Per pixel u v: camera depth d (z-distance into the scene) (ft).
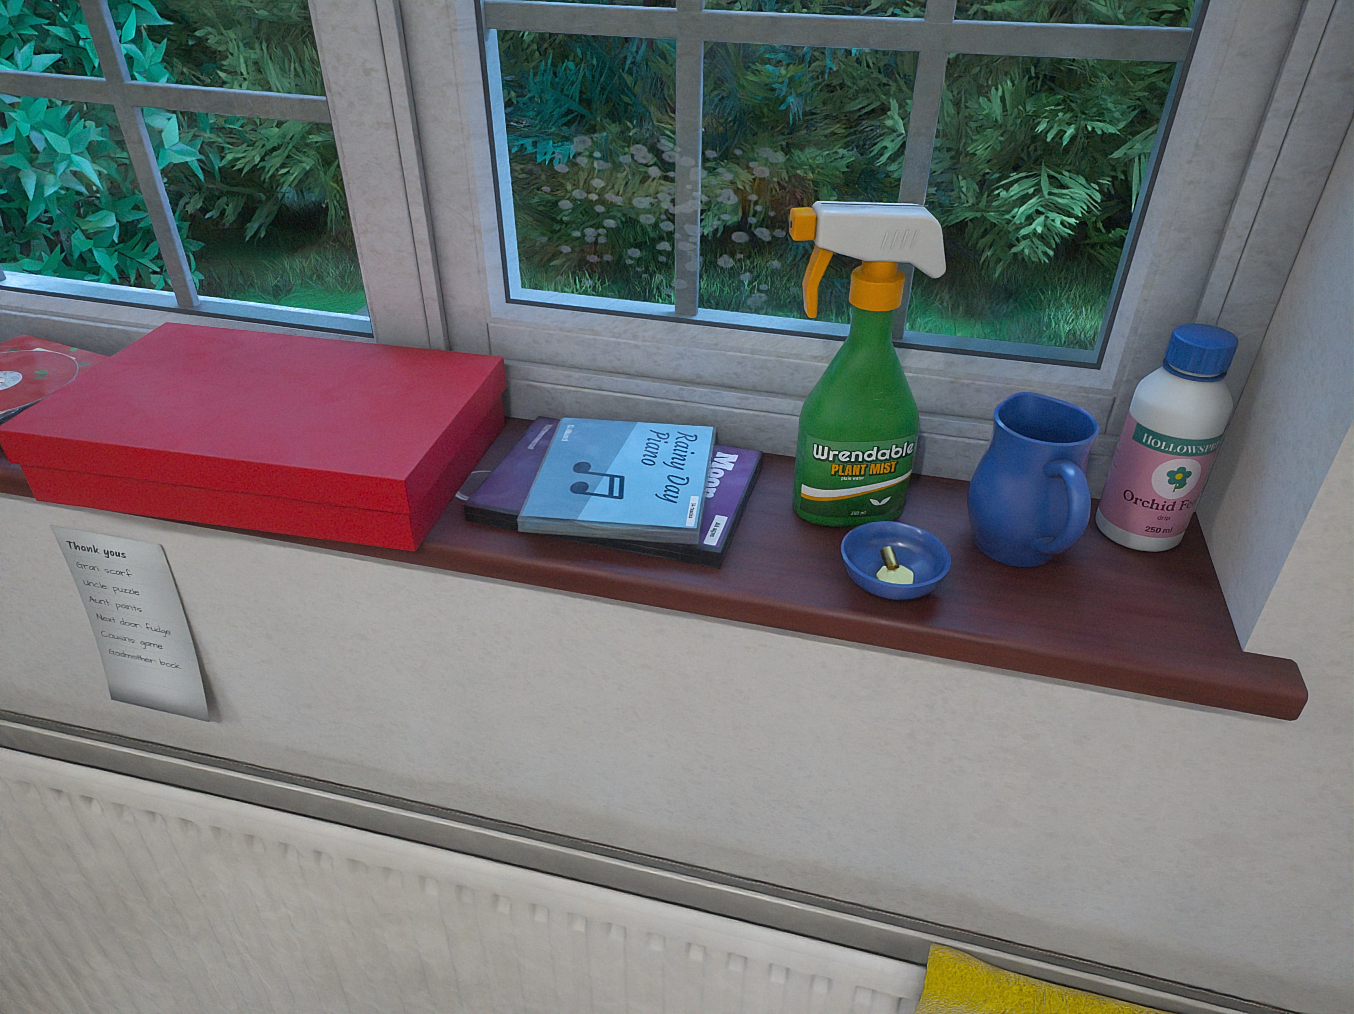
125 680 2.893
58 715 3.183
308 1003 3.274
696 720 2.425
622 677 2.406
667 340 2.453
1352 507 1.692
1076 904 2.442
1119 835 2.271
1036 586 2.067
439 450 2.184
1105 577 2.095
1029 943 2.574
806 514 2.230
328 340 2.585
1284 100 1.811
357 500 2.084
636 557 2.140
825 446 2.107
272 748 2.981
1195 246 2.016
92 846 3.040
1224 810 2.147
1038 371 2.273
